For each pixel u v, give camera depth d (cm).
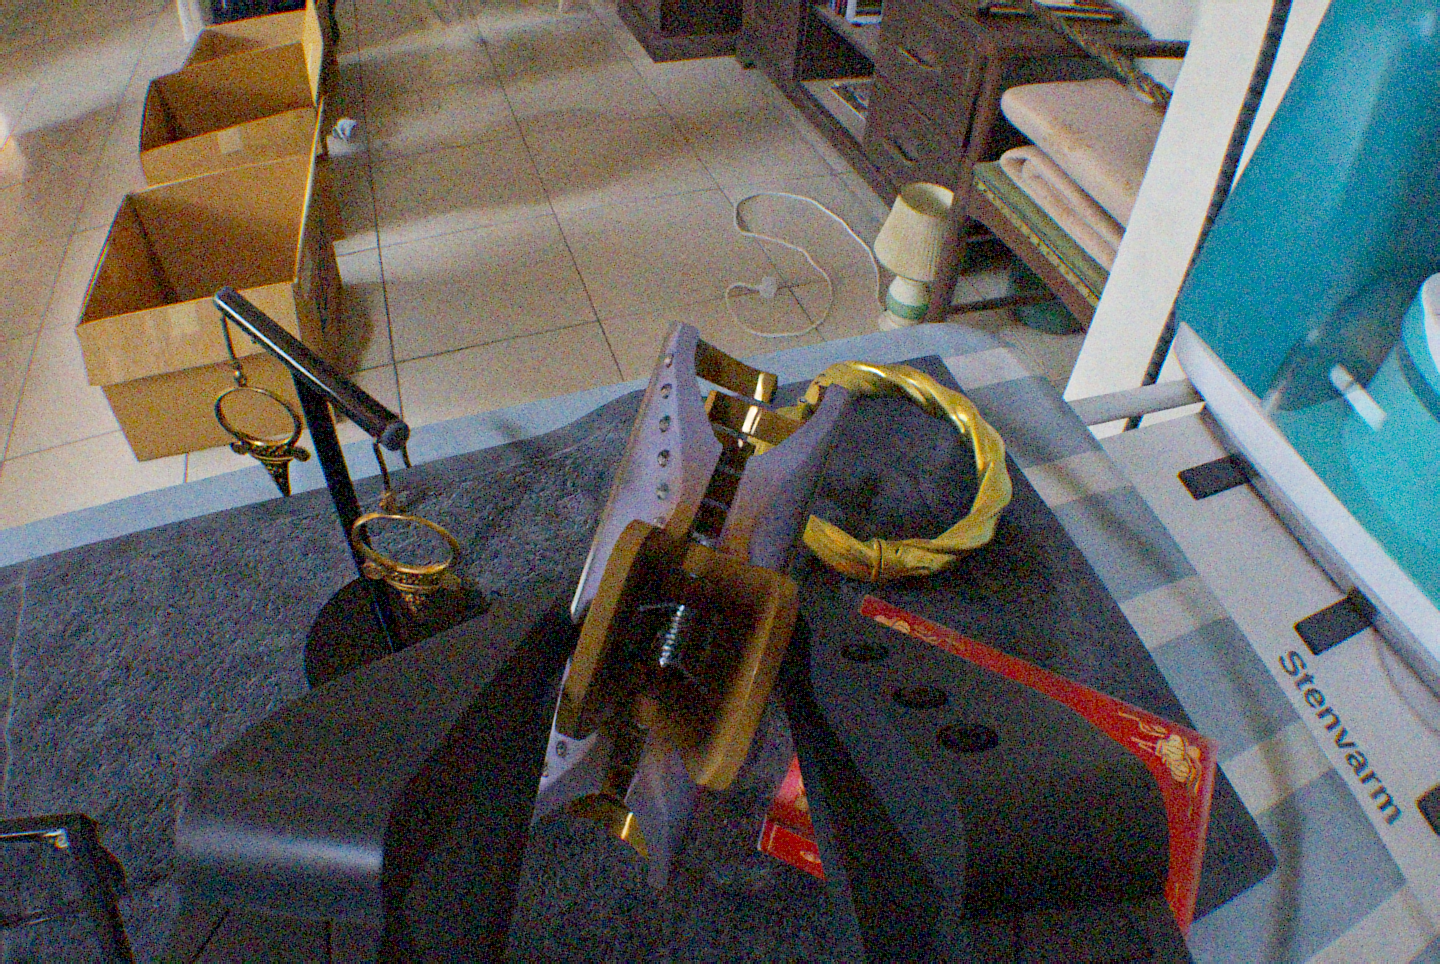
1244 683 22.3
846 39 205.8
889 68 185.2
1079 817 7.0
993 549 24.5
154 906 16.9
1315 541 26.1
